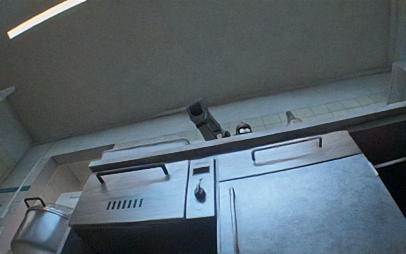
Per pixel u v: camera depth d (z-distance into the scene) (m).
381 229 0.441
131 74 2.437
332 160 0.661
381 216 0.466
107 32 2.176
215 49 2.261
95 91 2.561
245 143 0.837
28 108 2.716
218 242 0.570
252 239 0.532
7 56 2.299
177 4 2.021
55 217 0.872
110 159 0.939
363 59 2.213
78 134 2.776
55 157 2.567
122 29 2.160
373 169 0.569
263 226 0.553
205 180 0.738
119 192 0.780
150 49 2.277
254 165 0.731
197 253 0.762
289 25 2.083
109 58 2.335
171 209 0.668
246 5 2.003
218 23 2.113
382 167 0.602
